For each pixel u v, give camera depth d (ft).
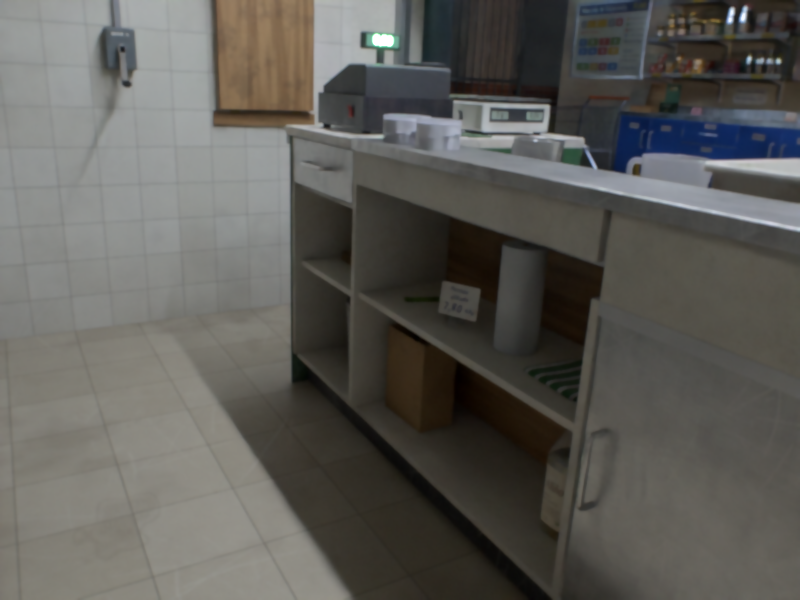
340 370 7.386
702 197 3.267
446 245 6.577
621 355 3.508
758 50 17.951
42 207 8.564
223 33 8.899
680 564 3.334
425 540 5.292
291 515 5.519
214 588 4.694
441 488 5.336
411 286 6.450
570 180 3.666
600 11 22.335
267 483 5.939
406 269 6.421
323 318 7.824
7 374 7.801
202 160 9.393
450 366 6.110
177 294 9.760
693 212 2.957
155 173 9.130
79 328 9.214
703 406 3.113
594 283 4.966
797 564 2.807
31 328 8.909
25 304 8.789
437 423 6.215
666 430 3.312
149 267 9.450
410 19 10.155
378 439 6.531
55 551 4.981
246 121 9.503
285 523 5.416
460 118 7.055
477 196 4.392
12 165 8.268
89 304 9.189
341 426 6.980
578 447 3.842
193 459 6.256
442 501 5.606
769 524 2.895
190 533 5.245
